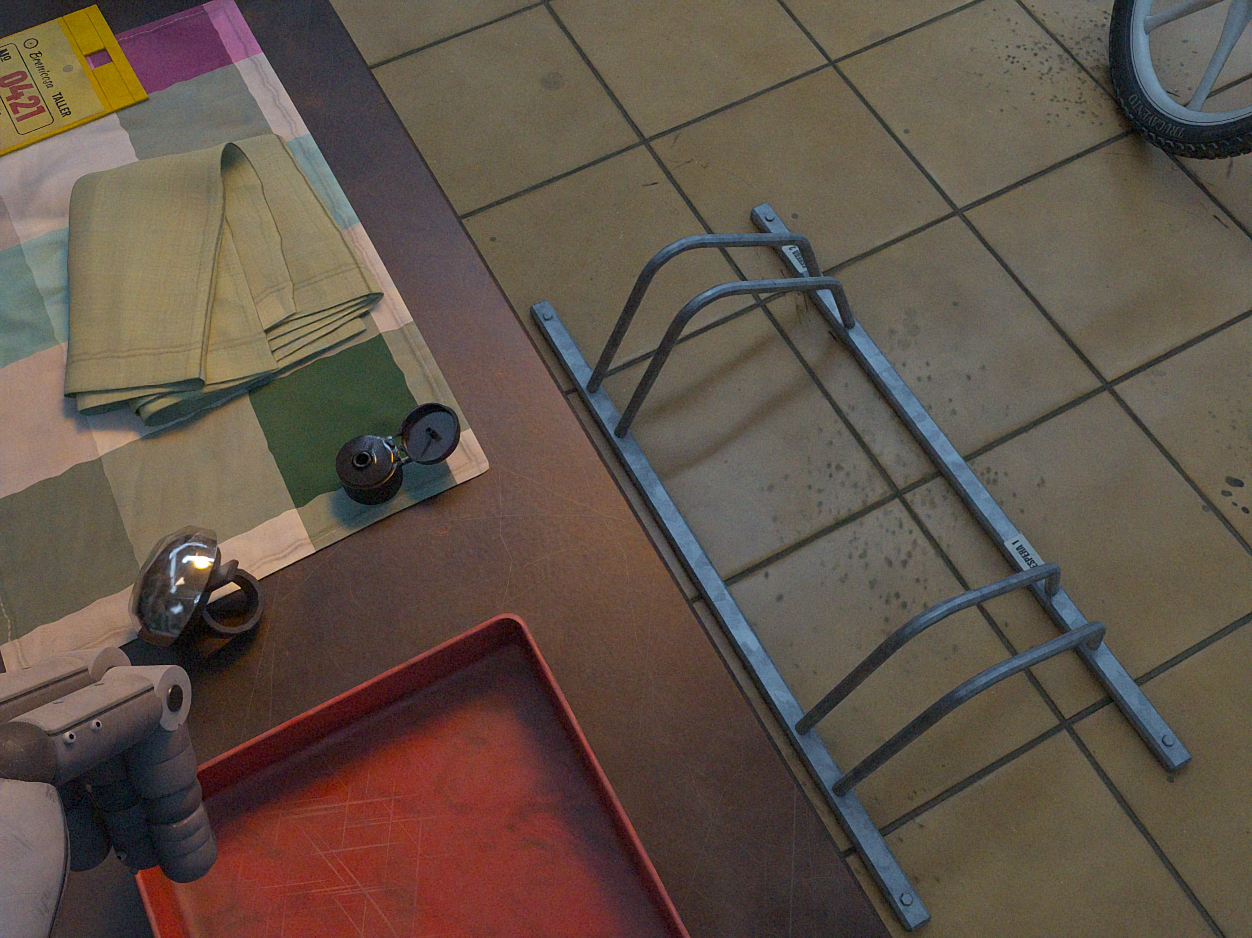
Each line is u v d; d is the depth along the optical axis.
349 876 0.430
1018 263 1.649
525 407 0.526
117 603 0.482
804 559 1.441
